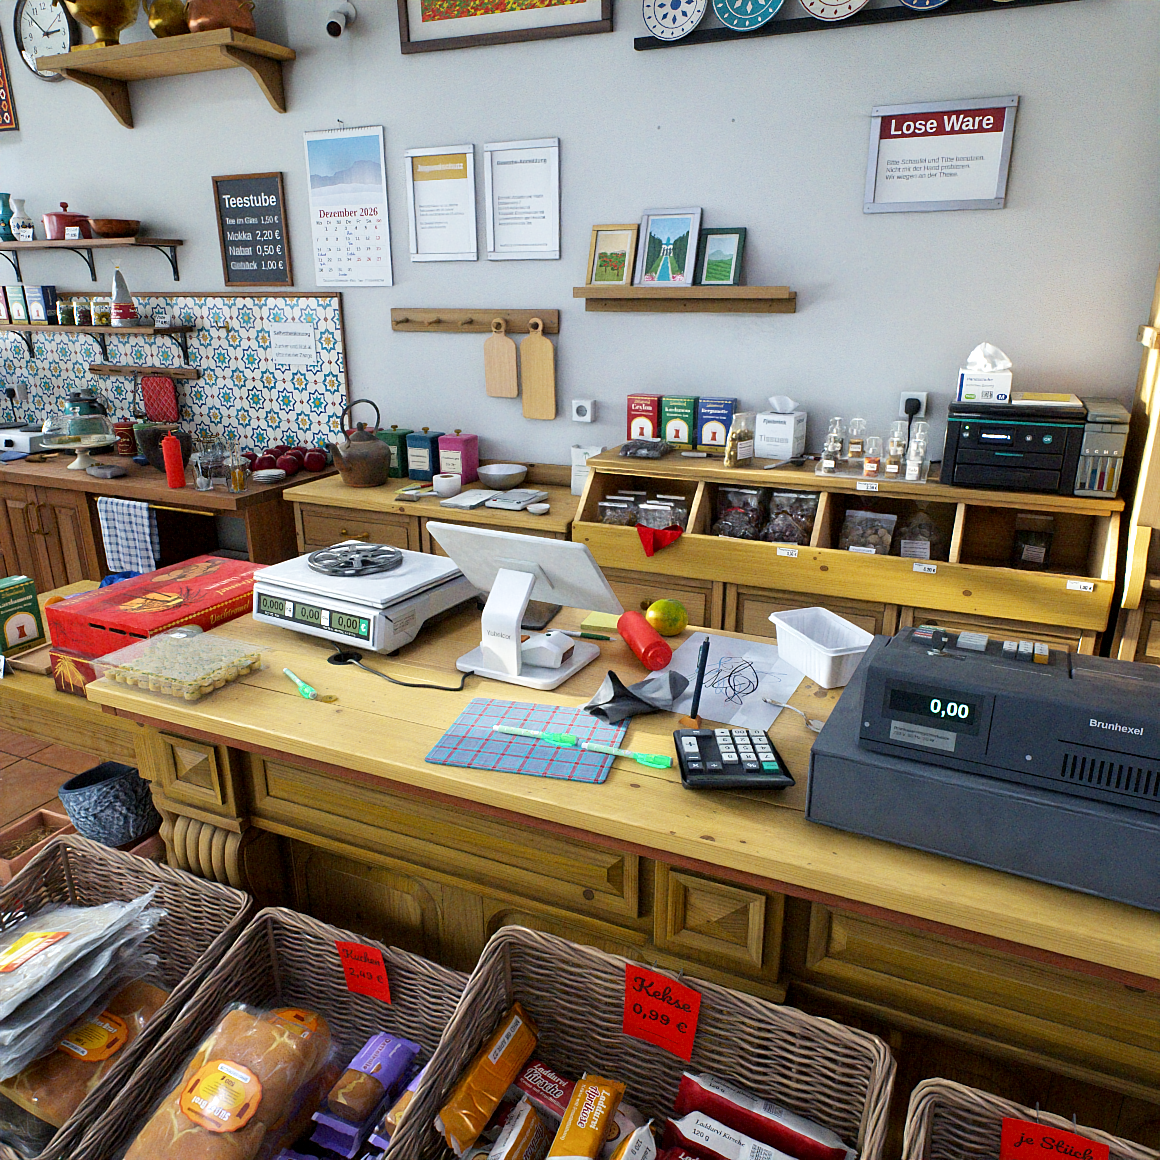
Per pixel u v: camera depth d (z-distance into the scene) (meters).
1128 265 2.232
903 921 1.014
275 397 3.477
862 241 2.467
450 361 3.118
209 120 3.243
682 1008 1.025
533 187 2.807
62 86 3.481
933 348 2.471
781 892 1.070
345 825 1.436
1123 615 2.071
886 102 2.347
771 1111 0.997
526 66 2.710
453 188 2.920
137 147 3.415
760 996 1.170
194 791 1.533
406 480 3.158
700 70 2.511
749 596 2.438
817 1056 0.989
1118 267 2.242
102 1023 1.416
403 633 1.601
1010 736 0.988
